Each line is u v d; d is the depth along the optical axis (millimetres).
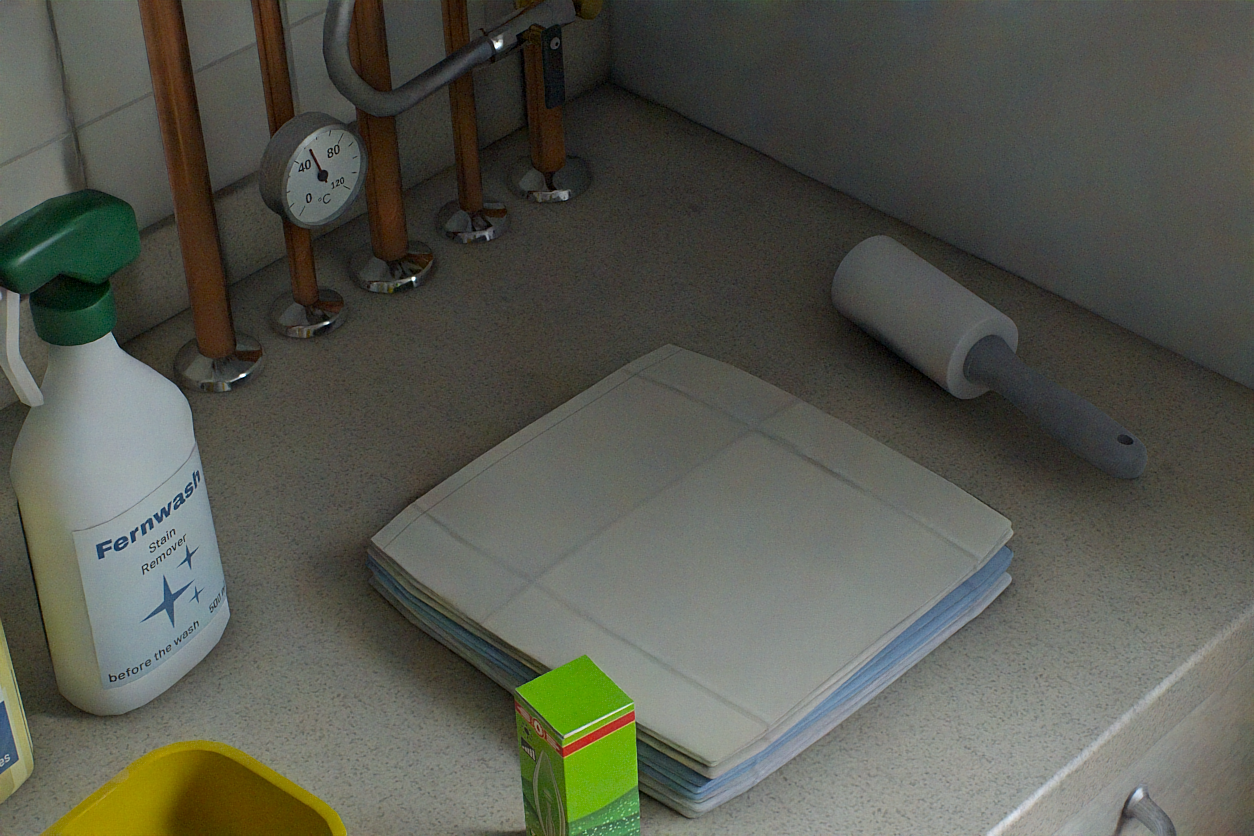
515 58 1608
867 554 1244
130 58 1397
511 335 1464
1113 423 1324
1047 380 1356
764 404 1341
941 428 1382
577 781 1073
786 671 1182
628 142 1625
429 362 1446
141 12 1306
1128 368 1418
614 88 1678
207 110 1453
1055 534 1309
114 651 1200
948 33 1447
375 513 1342
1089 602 1268
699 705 1166
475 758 1197
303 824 1090
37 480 1143
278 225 1519
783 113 1582
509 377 1432
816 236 1533
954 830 1151
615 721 1068
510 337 1462
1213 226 1371
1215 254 1379
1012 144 1451
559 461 1309
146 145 1432
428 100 1567
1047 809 1178
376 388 1428
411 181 1587
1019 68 1420
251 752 1206
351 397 1422
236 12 1438
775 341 1450
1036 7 1390
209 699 1235
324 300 1478
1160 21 1332
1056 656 1238
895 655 1213
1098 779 1207
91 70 1381
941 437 1376
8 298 1089
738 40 1581
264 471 1373
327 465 1375
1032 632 1252
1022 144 1446
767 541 1254
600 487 1291
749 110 1604
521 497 1288
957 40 1444
